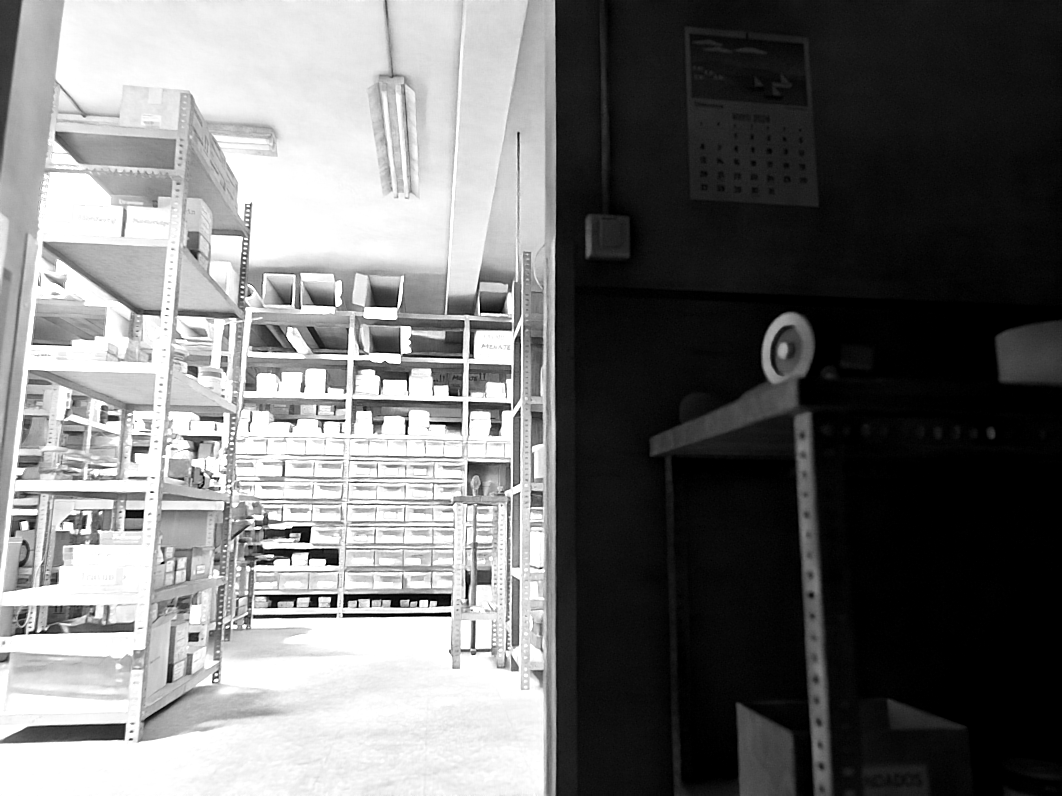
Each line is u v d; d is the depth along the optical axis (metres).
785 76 1.719
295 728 2.610
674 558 1.457
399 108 3.816
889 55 1.768
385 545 5.933
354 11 3.222
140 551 2.589
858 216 1.688
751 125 1.687
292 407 7.547
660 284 1.599
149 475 2.558
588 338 1.559
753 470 1.560
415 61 3.566
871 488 1.587
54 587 2.743
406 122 4.026
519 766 2.200
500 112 3.601
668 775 1.439
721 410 1.153
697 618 1.495
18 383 1.532
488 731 2.579
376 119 3.957
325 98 3.875
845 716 0.885
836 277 1.656
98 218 2.733
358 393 6.143
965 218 1.723
